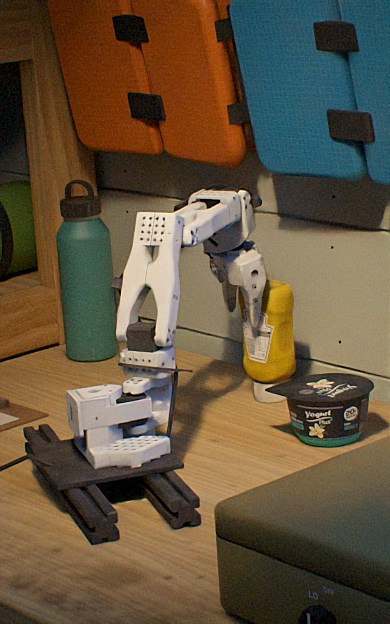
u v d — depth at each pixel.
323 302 2.044
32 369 2.201
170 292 1.731
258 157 2.077
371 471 1.450
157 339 1.730
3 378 2.169
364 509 1.365
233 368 2.143
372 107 1.772
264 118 1.901
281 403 1.987
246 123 1.975
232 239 1.900
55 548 1.597
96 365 2.199
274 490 1.421
